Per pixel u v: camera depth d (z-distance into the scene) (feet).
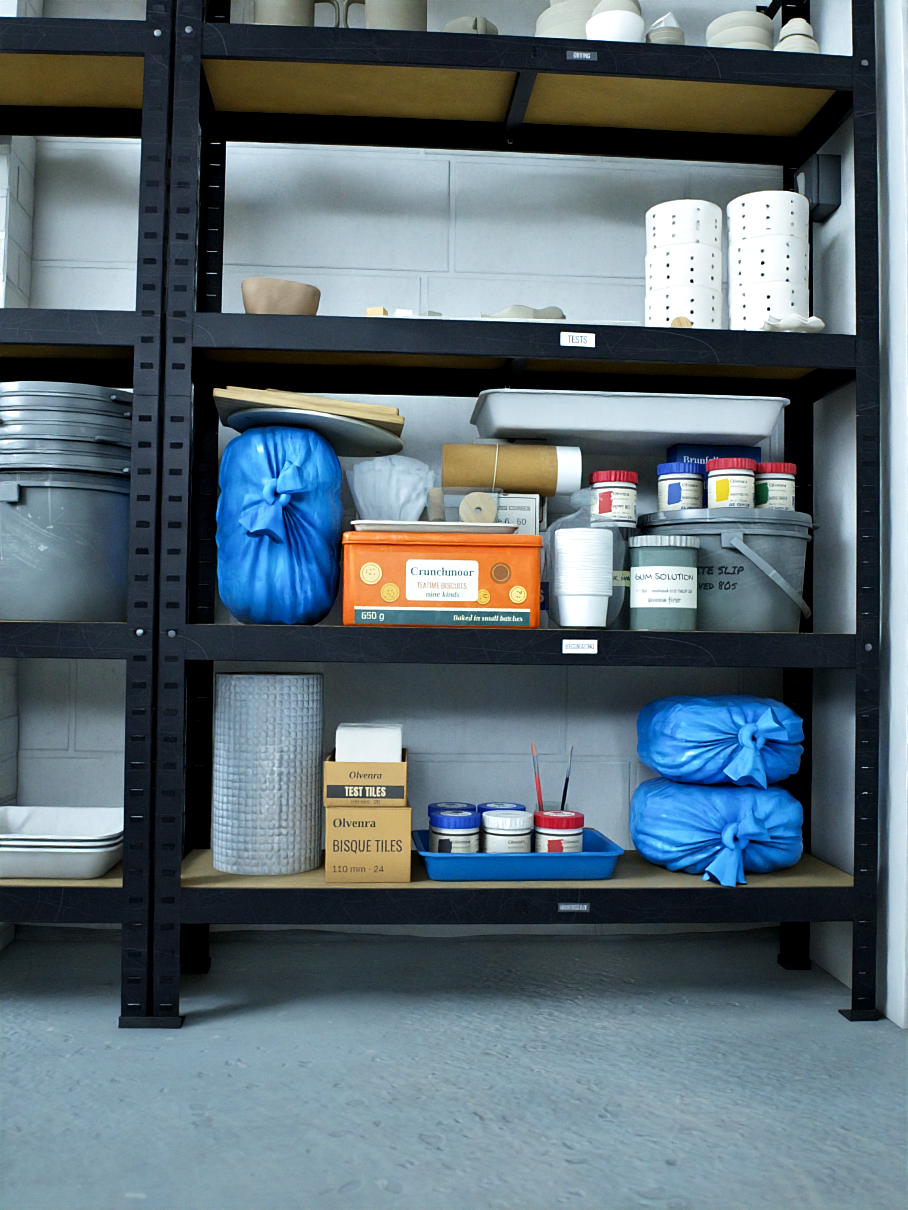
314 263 6.863
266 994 5.736
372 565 5.403
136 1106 4.328
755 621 5.721
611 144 6.465
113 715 6.711
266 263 6.845
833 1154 3.987
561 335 5.426
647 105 6.125
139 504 5.273
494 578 5.429
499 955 6.514
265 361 6.201
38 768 6.676
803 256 5.915
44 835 5.269
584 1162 3.924
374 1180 3.772
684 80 5.538
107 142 6.808
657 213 6.033
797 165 6.516
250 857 5.541
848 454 6.095
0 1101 4.334
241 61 5.704
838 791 6.152
